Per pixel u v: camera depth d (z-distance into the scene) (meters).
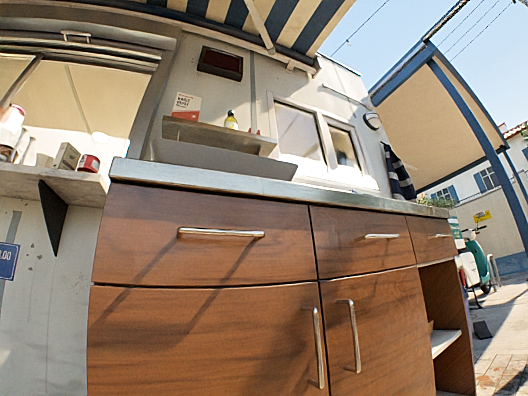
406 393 0.355
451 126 2.506
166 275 0.282
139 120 0.814
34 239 0.538
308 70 1.665
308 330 0.336
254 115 1.238
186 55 1.218
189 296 0.284
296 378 0.291
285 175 0.602
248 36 1.422
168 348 0.242
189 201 0.342
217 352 0.266
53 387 0.389
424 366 0.408
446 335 0.606
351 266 0.433
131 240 0.278
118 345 0.216
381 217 0.546
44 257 0.536
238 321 0.297
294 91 1.541
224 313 0.294
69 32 0.742
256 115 1.245
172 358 0.238
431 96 2.029
